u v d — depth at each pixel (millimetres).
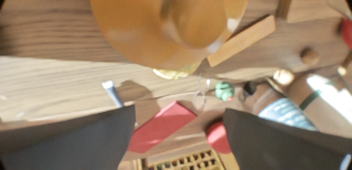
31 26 136
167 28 78
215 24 60
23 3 120
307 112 310
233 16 93
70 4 136
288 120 227
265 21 205
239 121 62
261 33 217
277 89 270
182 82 248
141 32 81
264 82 281
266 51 256
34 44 148
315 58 267
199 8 55
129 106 73
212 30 61
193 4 54
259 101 267
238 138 63
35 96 187
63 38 154
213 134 329
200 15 56
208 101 303
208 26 59
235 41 213
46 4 129
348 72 391
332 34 282
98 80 201
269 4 197
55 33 148
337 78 415
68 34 153
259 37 221
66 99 205
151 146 349
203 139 411
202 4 54
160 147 372
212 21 59
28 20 131
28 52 150
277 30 232
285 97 256
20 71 160
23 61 154
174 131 334
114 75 203
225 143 312
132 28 79
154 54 94
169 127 318
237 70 267
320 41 284
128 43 86
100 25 78
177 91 258
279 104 246
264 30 215
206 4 54
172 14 59
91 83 201
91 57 178
